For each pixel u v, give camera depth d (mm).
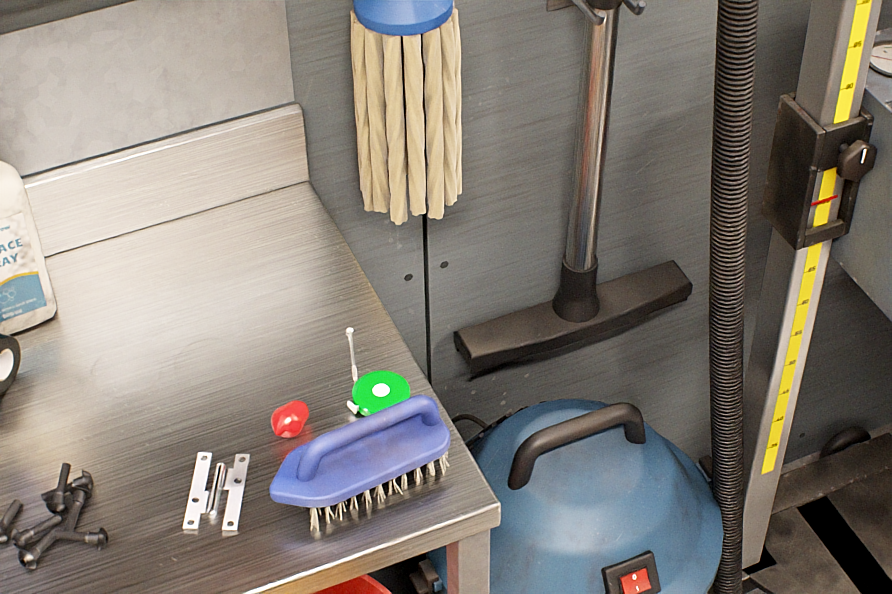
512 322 1774
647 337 1945
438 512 1212
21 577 1167
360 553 1184
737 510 1726
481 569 1290
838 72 1467
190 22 1351
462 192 1637
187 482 1236
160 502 1221
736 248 1458
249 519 1208
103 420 1286
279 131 1457
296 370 1327
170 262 1430
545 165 1663
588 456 1627
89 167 1393
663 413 2073
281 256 1434
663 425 2093
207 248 1444
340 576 1190
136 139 1409
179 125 1420
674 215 1810
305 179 1511
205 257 1434
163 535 1197
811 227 1612
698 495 1702
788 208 1596
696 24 1618
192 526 1199
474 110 1567
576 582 1578
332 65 1454
